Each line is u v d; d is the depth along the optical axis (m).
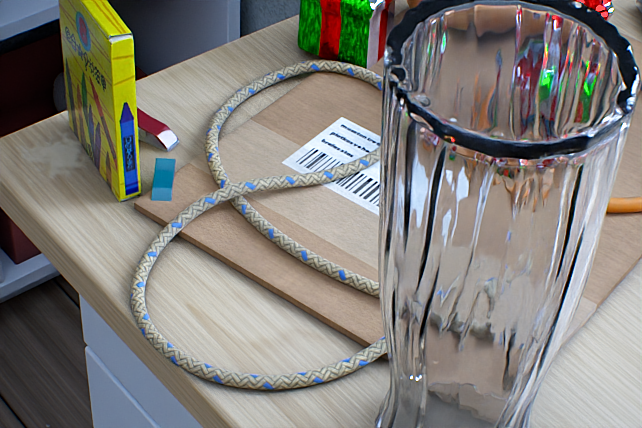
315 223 0.662
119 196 0.671
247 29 1.633
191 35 1.656
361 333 0.609
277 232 0.647
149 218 0.667
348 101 0.737
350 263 0.643
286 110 0.728
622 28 0.812
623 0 0.836
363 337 0.607
